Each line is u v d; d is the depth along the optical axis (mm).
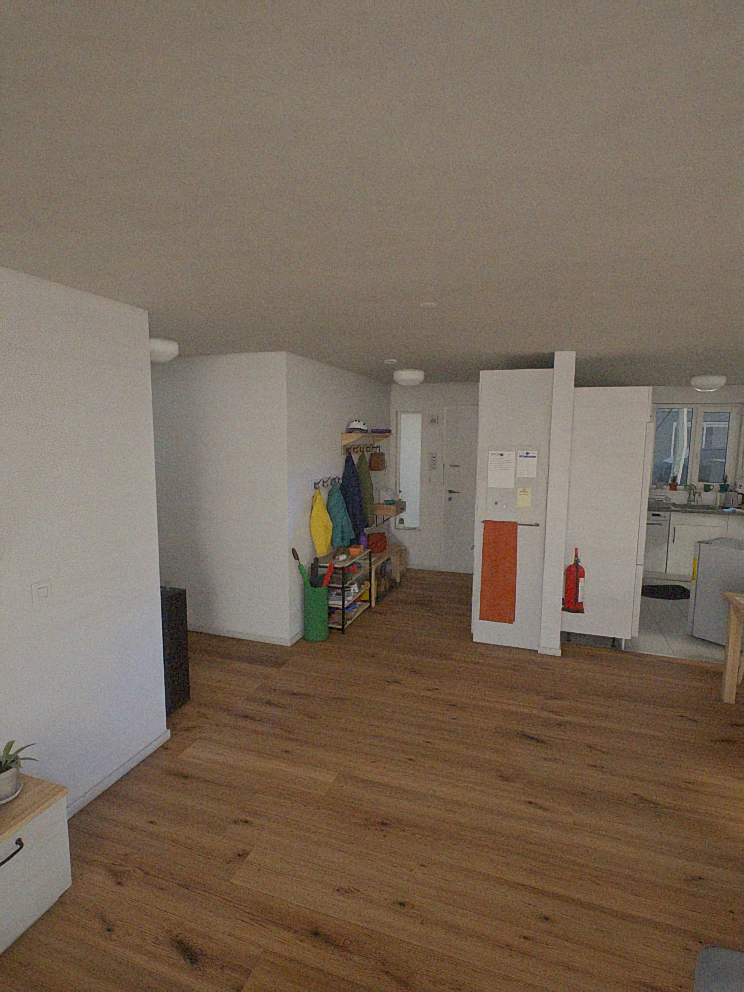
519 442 4137
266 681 3701
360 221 1533
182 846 2227
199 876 2078
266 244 1729
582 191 1331
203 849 2212
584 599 4351
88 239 1698
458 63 874
